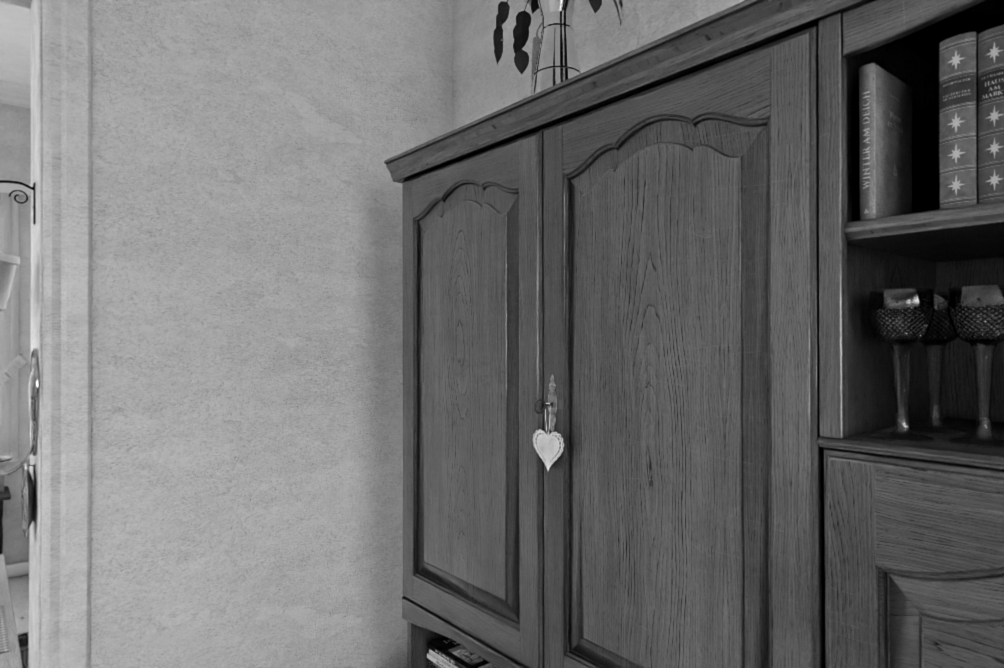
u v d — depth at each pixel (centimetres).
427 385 161.6
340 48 196.9
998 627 72.0
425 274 162.4
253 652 179.4
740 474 95.9
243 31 178.7
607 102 117.0
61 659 150.6
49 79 149.6
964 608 74.8
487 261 142.9
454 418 152.5
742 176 96.1
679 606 104.0
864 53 92.2
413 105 213.1
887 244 89.8
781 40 91.7
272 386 183.1
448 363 154.5
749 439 95.3
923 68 106.9
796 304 89.3
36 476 154.0
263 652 181.2
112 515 158.3
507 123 135.4
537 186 130.4
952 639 75.3
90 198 154.8
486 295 143.2
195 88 170.8
